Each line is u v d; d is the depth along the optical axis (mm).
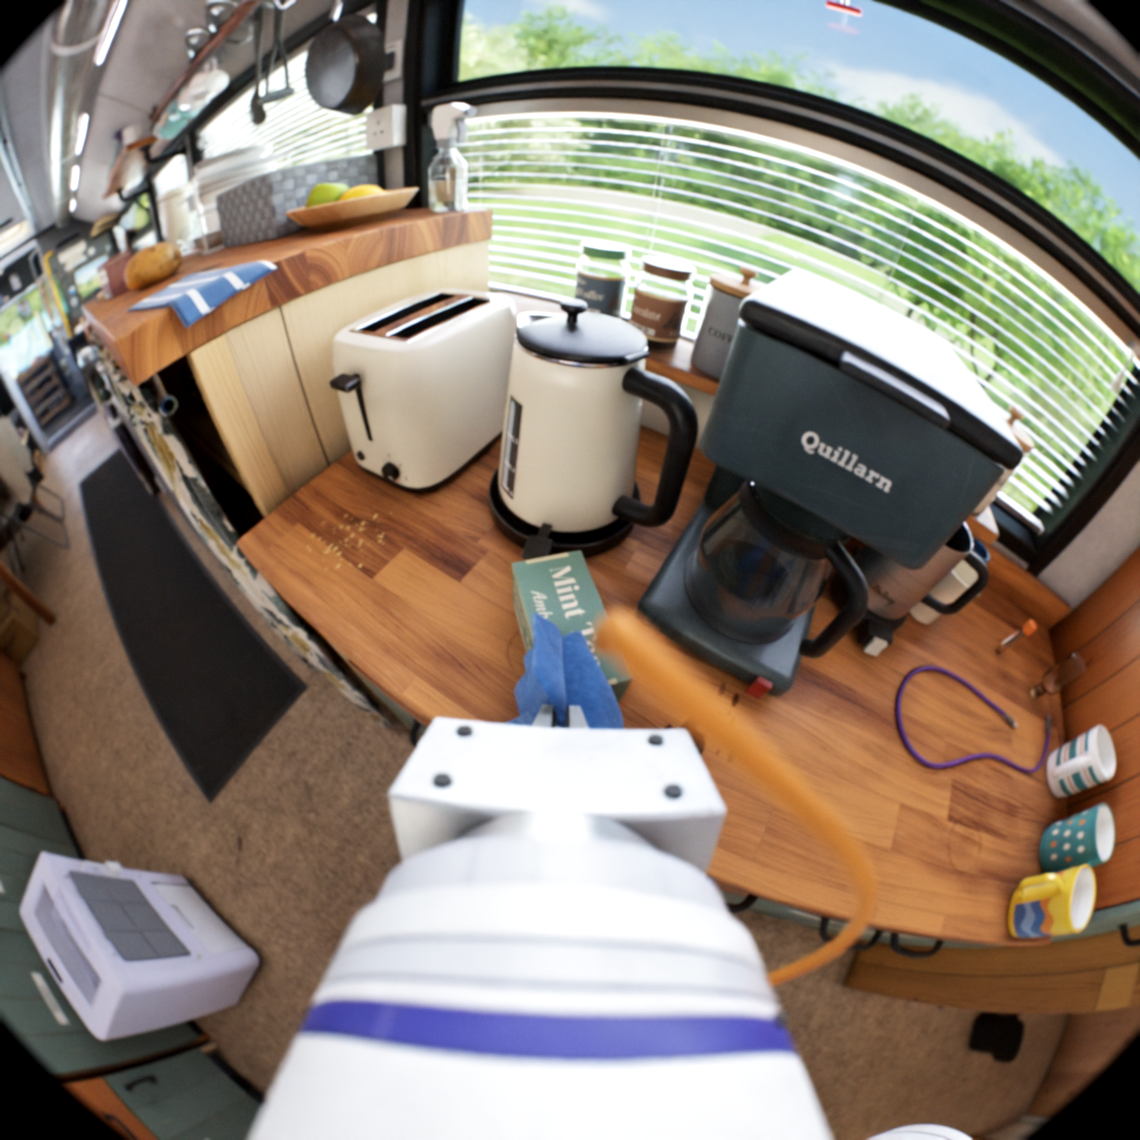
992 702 345
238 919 607
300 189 433
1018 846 218
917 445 162
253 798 871
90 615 1077
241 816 823
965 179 208
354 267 408
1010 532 434
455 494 499
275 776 935
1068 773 230
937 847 245
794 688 369
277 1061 309
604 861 67
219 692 1053
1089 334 214
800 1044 482
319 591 391
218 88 314
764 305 168
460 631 382
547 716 202
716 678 373
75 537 1316
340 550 428
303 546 425
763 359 186
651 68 317
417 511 476
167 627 1152
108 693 906
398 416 402
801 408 191
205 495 383
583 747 133
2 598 741
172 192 606
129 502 1534
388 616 383
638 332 348
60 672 858
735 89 278
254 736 993
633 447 400
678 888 64
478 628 387
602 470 386
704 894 67
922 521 182
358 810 930
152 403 275
